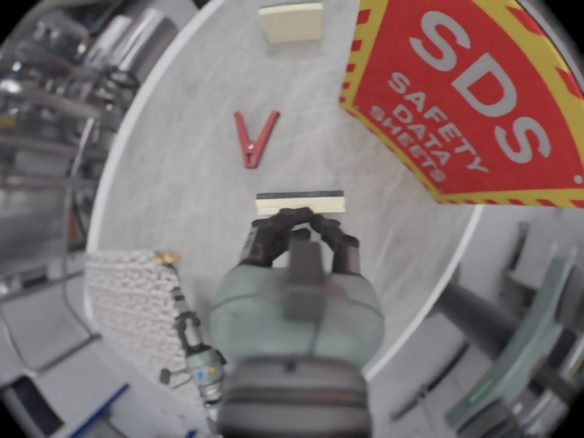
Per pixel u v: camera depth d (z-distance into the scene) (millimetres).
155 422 1556
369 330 80
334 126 325
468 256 996
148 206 378
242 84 335
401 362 1102
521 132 81
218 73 338
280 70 325
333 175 333
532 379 393
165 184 369
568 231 411
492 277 976
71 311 597
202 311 384
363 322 81
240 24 321
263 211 260
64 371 936
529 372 193
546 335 183
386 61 152
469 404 257
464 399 285
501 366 247
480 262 985
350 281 99
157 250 384
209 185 358
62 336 1271
